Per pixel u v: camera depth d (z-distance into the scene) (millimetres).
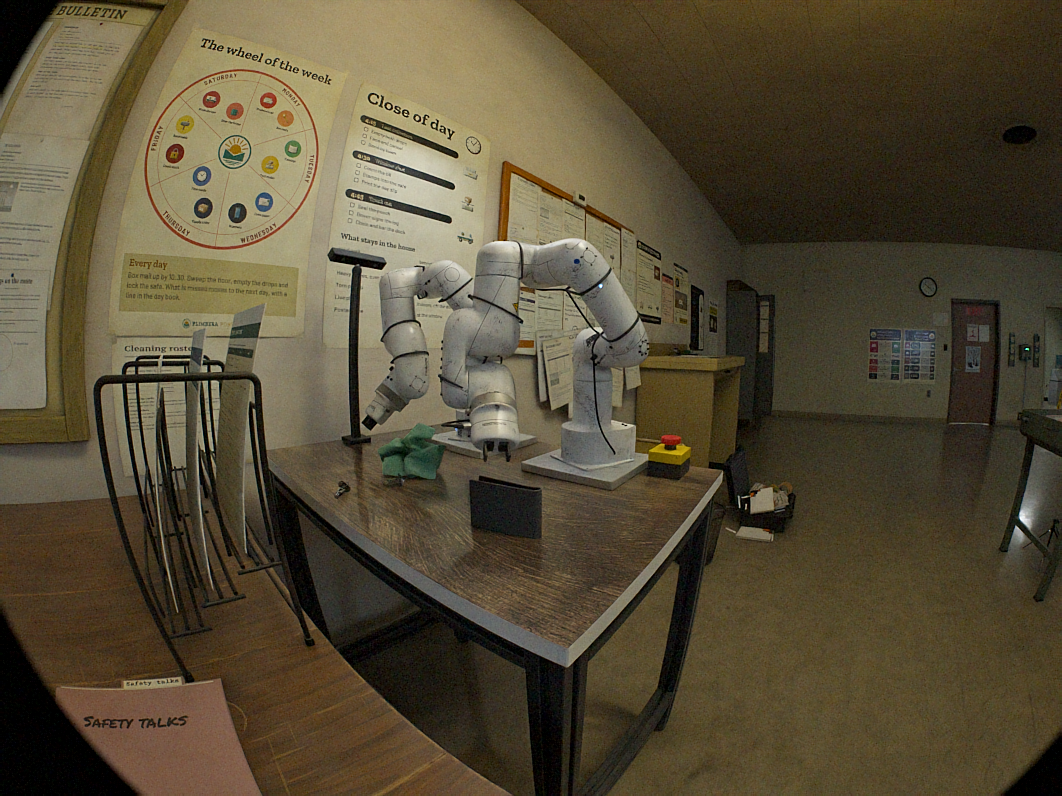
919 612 1007
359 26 905
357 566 1054
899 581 1280
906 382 4923
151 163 507
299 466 674
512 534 498
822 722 654
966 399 4341
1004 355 3847
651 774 601
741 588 1535
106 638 139
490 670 1048
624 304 671
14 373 229
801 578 1531
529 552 451
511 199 1616
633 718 833
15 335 231
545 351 1815
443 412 1385
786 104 2273
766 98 2255
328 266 995
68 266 350
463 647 1158
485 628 341
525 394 1770
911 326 4868
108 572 244
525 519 491
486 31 1392
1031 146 1421
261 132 749
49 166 240
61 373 358
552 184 1878
